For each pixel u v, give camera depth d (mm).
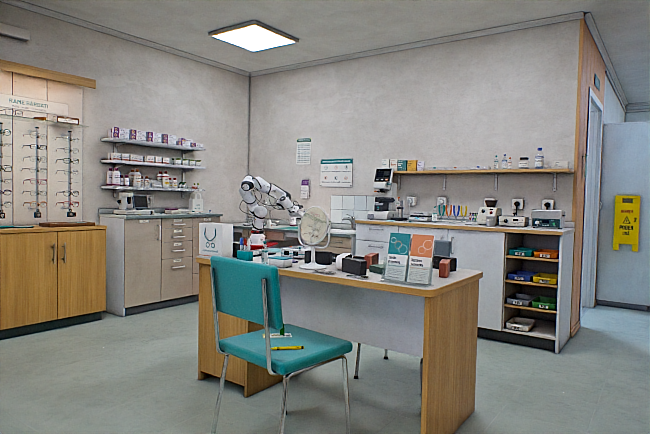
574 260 3950
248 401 2578
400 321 2331
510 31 4142
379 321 2399
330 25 4226
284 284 2761
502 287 3696
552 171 3763
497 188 4231
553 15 3883
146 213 4468
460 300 2280
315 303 2632
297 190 5557
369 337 2435
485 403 2621
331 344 2082
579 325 4245
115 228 4295
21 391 2639
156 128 4923
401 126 4766
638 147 4960
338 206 5213
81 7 3942
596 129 4975
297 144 5544
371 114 4963
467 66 4367
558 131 3936
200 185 5414
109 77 4493
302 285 2683
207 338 2803
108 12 4038
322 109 5327
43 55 4018
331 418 2403
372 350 3484
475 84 4328
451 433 2255
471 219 4355
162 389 2709
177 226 4656
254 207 4881
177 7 3895
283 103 5657
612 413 2533
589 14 3829
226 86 5666
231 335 2684
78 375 2886
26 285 3596
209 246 2766
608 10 3757
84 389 2685
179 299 4769
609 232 5126
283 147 5670
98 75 4407
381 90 4890
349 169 5124
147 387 2732
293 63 5469
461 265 3882
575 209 3871
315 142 5392
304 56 5184
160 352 3335
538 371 3132
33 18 3944
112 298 4345
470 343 2424
